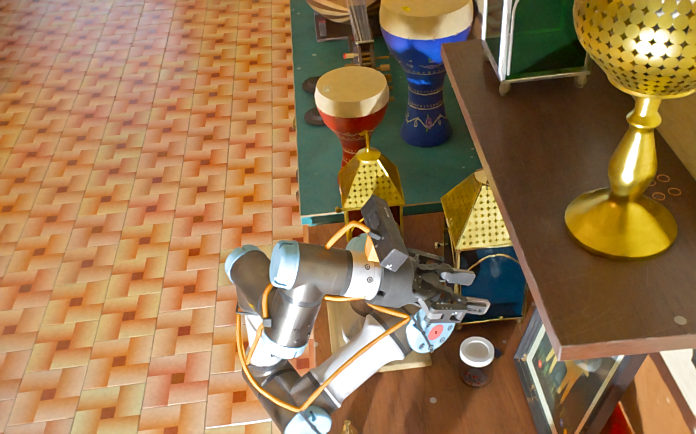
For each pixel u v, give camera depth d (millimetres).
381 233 921
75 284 2692
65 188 3155
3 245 2890
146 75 3890
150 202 3041
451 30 1583
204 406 2238
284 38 4127
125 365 2384
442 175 1722
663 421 906
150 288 2649
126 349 2436
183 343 2438
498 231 1205
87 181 3184
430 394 1250
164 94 3725
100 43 4212
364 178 1433
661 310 626
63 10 4591
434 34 1577
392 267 901
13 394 2329
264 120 3476
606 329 614
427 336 1129
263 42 4105
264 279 1009
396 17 1585
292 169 3156
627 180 653
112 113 3611
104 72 3942
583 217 700
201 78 3831
